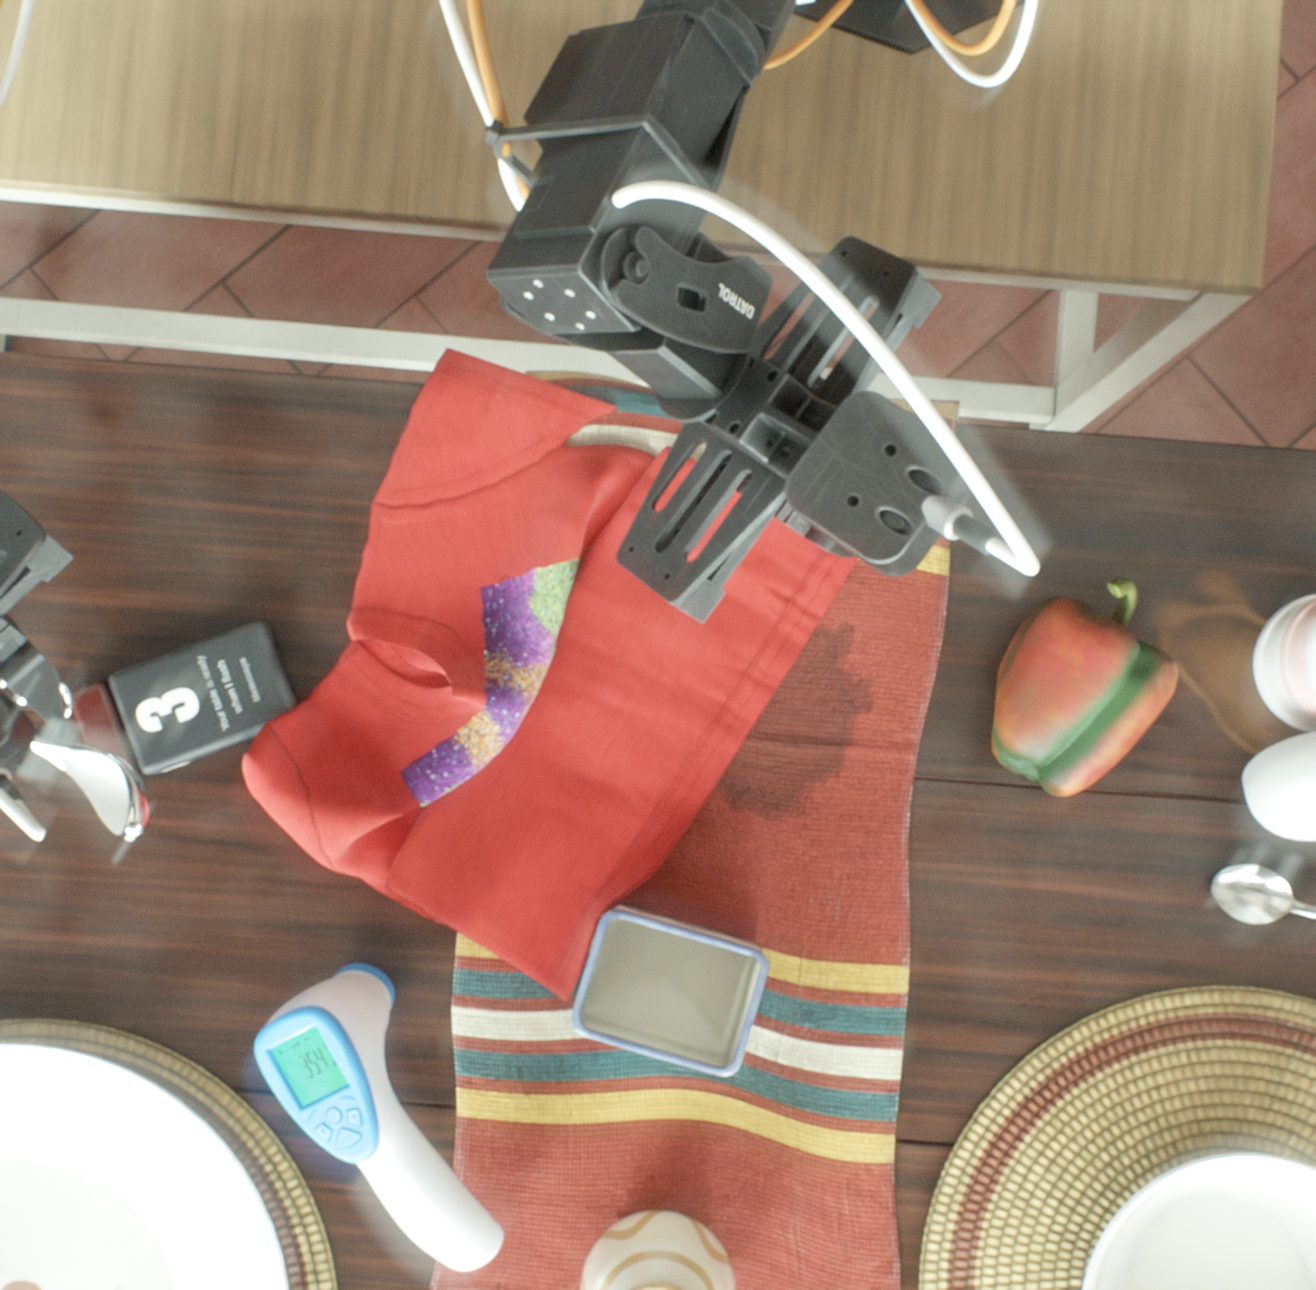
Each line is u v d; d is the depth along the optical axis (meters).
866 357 0.646
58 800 0.901
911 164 1.093
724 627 0.903
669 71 0.594
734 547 0.653
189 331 1.536
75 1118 0.873
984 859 0.900
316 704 0.901
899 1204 0.891
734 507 0.658
